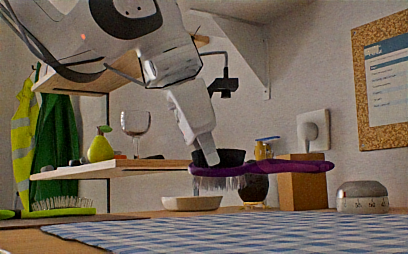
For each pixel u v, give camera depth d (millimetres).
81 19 640
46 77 1655
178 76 706
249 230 419
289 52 1047
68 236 424
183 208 922
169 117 1487
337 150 924
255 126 1134
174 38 702
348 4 915
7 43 3439
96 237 389
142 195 1624
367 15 877
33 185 2120
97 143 1323
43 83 1708
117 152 1468
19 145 2472
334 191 926
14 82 3435
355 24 900
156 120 1559
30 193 2126
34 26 688
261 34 1112
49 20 702
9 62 3431
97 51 662
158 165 1180
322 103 961
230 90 741
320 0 976
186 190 1385
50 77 1626
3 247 375
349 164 899
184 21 1074
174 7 720
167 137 1493
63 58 693
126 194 1733
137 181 1661
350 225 430
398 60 808
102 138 1334
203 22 1085
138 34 655
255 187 906
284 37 1062
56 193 2063
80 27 645
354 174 888
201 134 671
